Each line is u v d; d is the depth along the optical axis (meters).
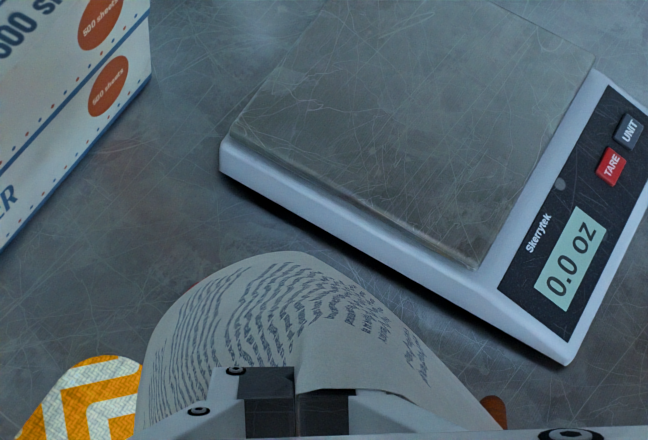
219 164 0.567
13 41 0.457
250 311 0.253
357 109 0.552
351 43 0.572
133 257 0.550
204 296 0.342
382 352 0.186
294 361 0.192
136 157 0.579
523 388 0.541
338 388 0.170
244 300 0.286
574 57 0.586
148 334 0.531
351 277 0.560
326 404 0.169
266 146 0.534
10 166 0.500
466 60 0.576
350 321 0.195
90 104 0.546
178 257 0.553
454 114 0.558
